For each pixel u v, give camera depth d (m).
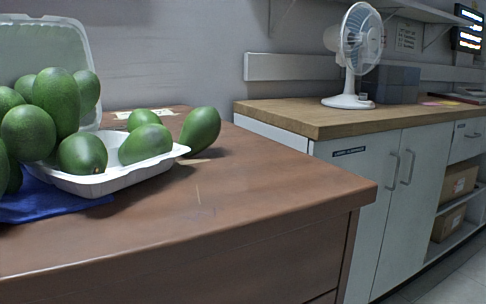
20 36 0.486
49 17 0.510
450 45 1.909
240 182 0.468
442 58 1.890
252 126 1.108
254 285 0.424
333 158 0.919
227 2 1.100
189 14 1.046
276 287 0.448
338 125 0.868
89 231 0.328
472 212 1.912
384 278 1.294
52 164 0.440
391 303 1.446
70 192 0.390
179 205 0.395
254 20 1.172
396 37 1.599
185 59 1.083
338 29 1.101
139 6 0.958
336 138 0.905
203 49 1.106
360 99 1.118
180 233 0.334
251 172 0.507
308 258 0.466
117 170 0.386
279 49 1.261
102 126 0.785
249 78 1.195
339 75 1.420
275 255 0.428
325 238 0.473
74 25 0.557
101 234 0.324
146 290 0.341
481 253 1.790
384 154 1.044
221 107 1.203
